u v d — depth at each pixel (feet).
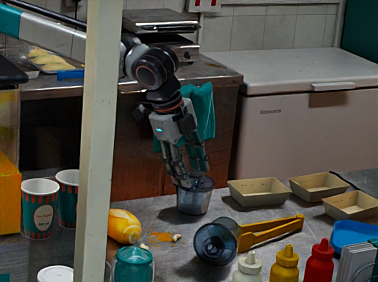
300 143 12.229
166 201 7.236
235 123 11.936
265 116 11.823
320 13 13.896
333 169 12.651
